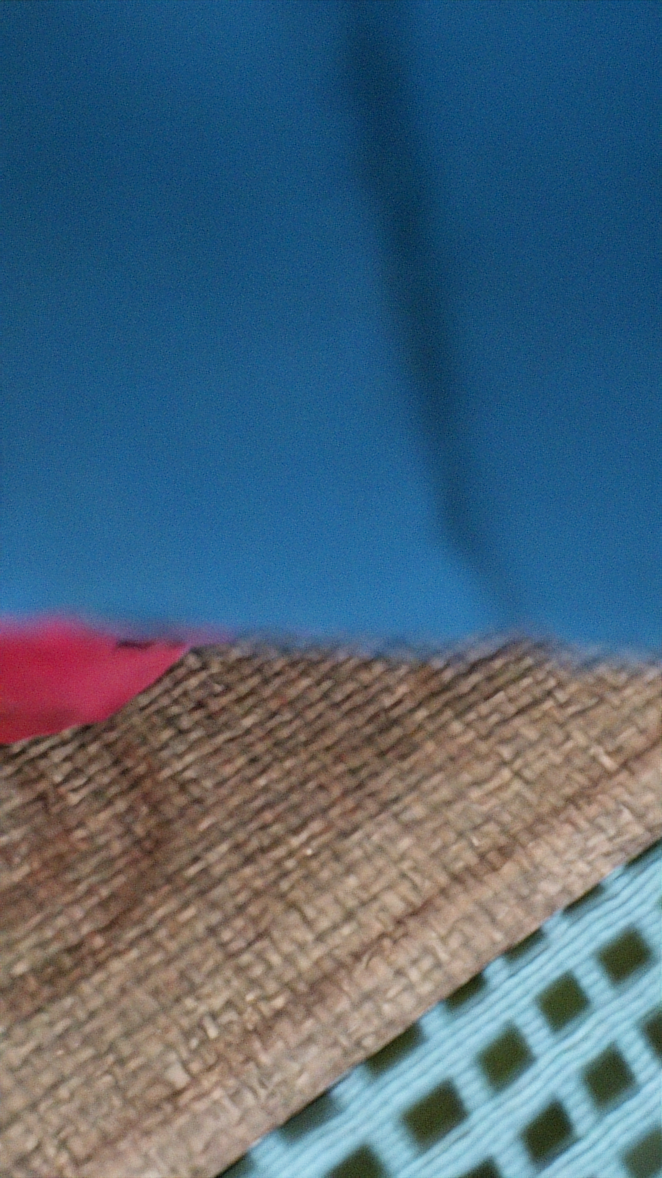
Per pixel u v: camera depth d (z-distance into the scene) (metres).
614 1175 0.095
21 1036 0.101
